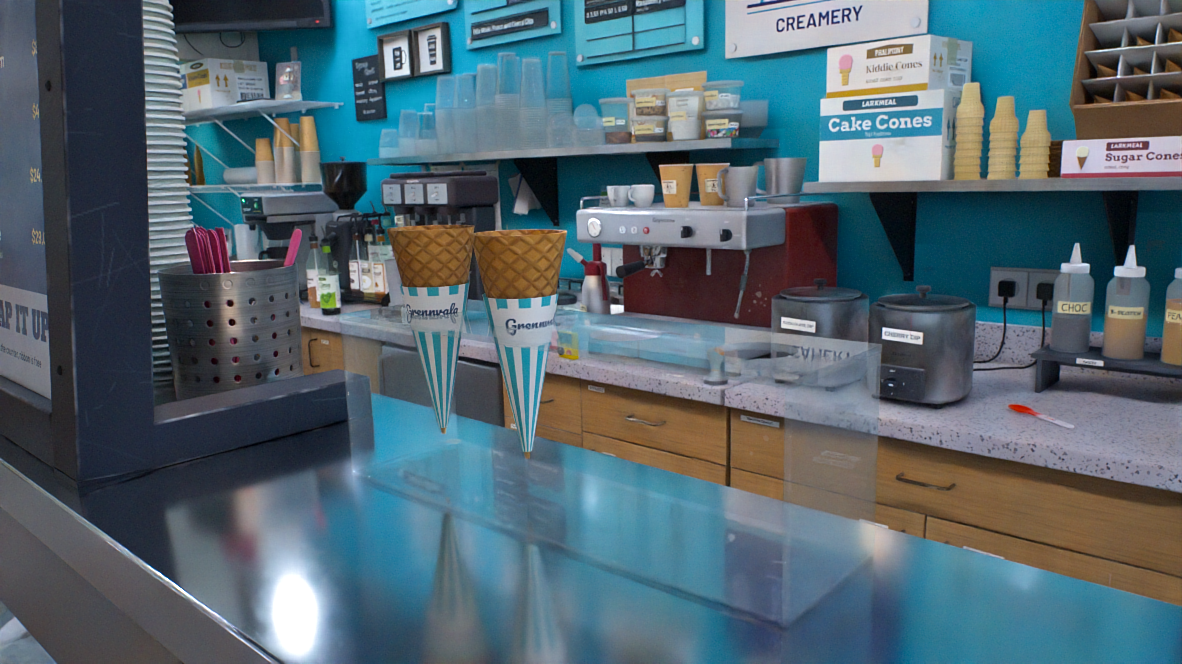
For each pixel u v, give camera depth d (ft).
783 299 6.506
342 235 11.860
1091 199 6.587
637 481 1.531
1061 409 5.795
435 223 10.080
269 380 2.143
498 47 10.724
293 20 12.816
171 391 2.296
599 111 9.772
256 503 1.477
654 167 8.693
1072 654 0.958
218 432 1.749
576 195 10.207
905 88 6.520
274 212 11.738
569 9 9.845
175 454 1.691
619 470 1.590
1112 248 6.175
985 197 7.104
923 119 6.462
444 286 1.501
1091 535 5.039
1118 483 4.901
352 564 1.233
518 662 0.973
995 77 6.915
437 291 1.495
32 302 1.795
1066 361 6.047
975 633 1.006
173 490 1.552
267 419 1.824
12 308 1.896
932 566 1.176
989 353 7.194
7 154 1.871
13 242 1.869
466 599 1.121
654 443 7.229
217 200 16.597
